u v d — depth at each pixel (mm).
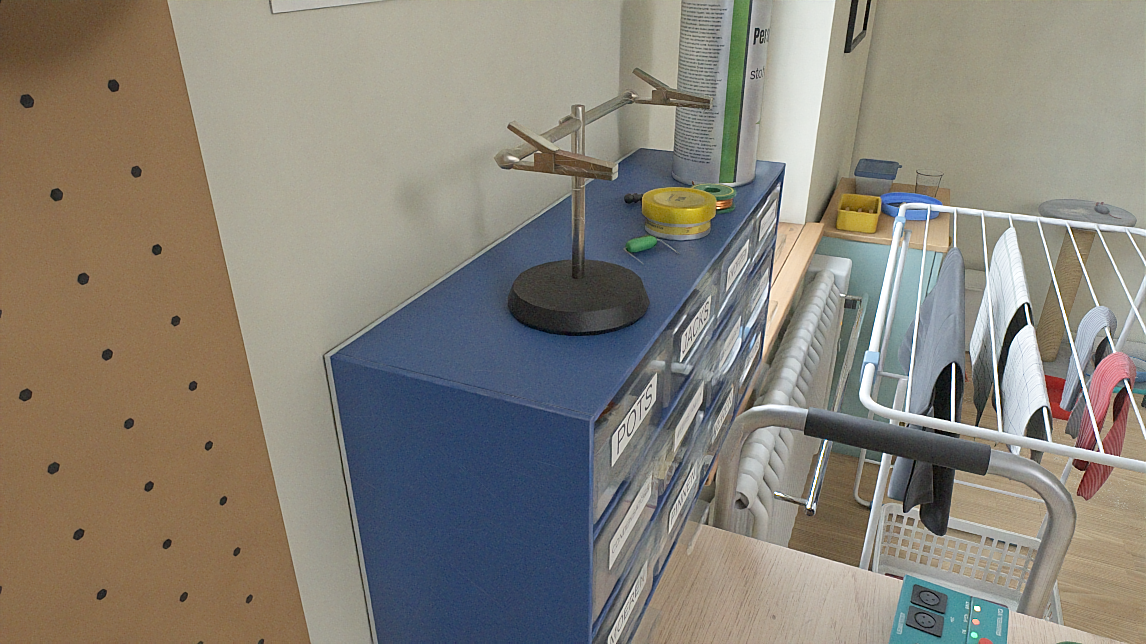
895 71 2975
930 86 2947
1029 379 1144
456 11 410
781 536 1572
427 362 352
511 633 389
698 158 587
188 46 267
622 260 462
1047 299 2897
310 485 370
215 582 292
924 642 706
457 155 437
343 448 382
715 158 583
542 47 507
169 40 234
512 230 509
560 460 326
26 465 217
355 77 348
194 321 261
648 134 737
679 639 758
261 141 304
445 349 363
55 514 228
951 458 783
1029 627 771
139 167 232
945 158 3030
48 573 229
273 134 309
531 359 355
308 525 374
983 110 2909
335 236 355
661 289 424
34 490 221
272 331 329
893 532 2164
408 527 387
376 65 359
